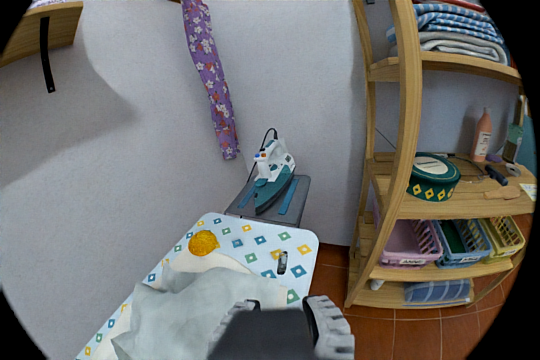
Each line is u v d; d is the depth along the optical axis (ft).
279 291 0.745
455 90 1.093
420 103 0.646
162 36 1.507
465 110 1.106
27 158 0.527
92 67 0.915
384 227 1.170
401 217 1.054
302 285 0.745
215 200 2.559
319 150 2.530
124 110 1.287
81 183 0.960
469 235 1.225
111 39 0.991
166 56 1.622
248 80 2.414
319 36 1.654
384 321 1.791
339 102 2.014
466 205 0.766
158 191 1.678
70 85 0.778
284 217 1.303
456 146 1.387
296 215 1.288
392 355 1.181
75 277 0.775
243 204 1.588
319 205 3.116
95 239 1.027
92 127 1.027
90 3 0.627
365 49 1.401
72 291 0.704
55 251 0.674
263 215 1.390
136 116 1.411
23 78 0.366
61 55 0.617
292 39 1.815
